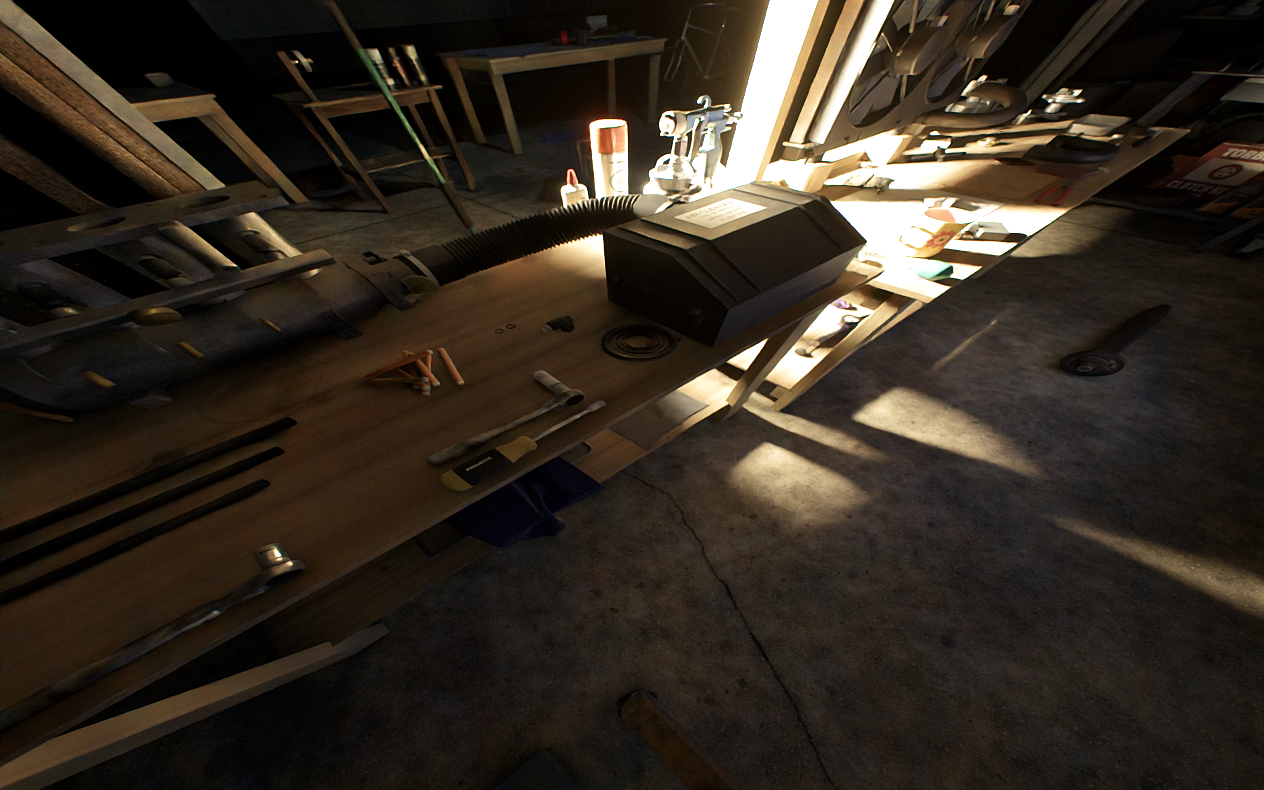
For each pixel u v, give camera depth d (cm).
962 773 75.7
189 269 42.7
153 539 36.0
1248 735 78.3
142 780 78.0
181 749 81.1
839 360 98.3
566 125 405.8
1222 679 84.4
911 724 80.8
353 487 39.2
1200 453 122.4
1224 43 338.0
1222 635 89.8
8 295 66.2
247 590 30.6
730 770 76.8
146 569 34.2
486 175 310.1
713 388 123.6
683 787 75.4
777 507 113.9
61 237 34.9
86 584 33.4
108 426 45.5
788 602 96.8
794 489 117.6
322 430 44.2
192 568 34.1
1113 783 74.3
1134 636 90.2
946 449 125.8
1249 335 159.0
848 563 102.7
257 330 47.3
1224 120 211.2
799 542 106.8
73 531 35.4
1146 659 87.2
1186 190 206.9
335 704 85.5
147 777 78.3
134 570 34.1
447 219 255.5
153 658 29.6
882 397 141.5
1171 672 85.5
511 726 82.2
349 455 41.8
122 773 78.8
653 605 97.2
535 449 41.7
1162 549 103.1
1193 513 109.5
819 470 121.8
